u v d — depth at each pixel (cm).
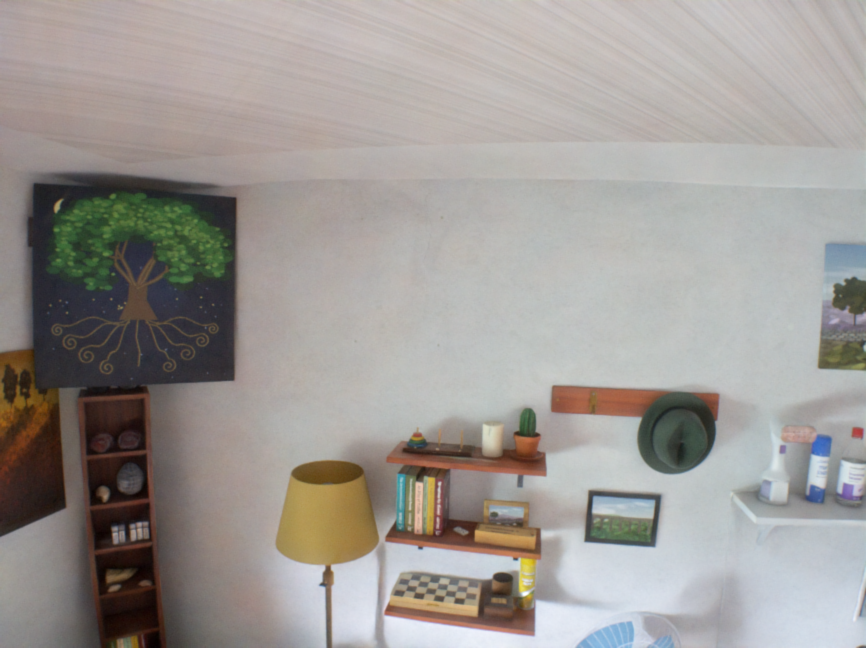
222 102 106.9
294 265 184.9
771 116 101.1
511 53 82.6
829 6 58.9
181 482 200.9
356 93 102.4
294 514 155.8
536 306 168.0
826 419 150.6
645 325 161.2
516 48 80.7
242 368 191.7
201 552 201.1
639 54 79.8
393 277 177.5
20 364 153.6
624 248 161.2
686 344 158.8
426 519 163.1
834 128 103.4
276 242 185.9
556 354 167.6
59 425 169.4
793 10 61.3
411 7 69.3
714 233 155.1
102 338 166.4
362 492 162.6
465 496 176.7
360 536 158.0
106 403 179.8
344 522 155.1
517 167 156.5
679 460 151.6
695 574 161.8
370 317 180.0
